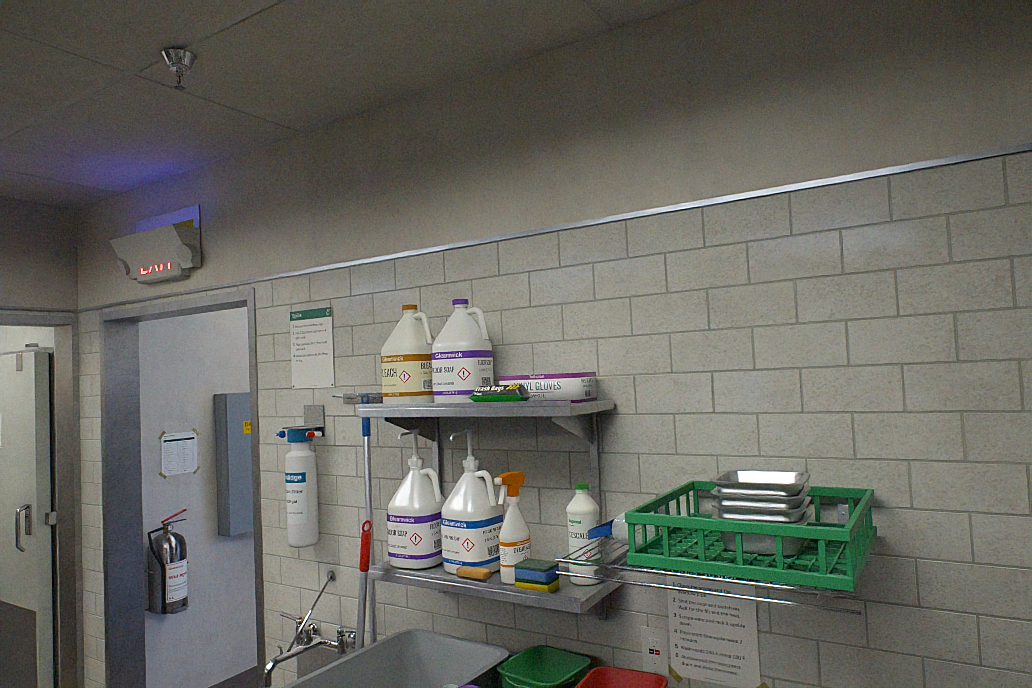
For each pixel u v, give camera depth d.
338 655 2.317
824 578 1.130
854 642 1.488
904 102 1.454
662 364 1.728
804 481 1.291
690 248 1.694
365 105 2.230
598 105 1.836
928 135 1.429
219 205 2.717
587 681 1.614
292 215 2.485
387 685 1.852
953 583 1.393
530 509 1.929
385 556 2.217
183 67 1.815
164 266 2.822
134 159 2.650
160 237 2.751
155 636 3.519
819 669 1.525
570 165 1.879
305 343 2.425
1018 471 1.338
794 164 1.570
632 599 1.762
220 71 1.942
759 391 1.601
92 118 2.234
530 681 1.610
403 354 1.917
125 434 3.208
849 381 1.500
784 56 1.584
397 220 2.214
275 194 2.537
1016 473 1.340
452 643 1.862
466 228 2.065
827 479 1.521
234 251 2.662
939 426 1.409
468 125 2.067
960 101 1.400
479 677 1.663
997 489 1.356
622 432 1.783
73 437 3.240
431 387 1.950
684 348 1.698
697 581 1.669
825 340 1.527
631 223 1.778
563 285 1.882
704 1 1.686
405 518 1.891
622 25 1.794
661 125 1.741
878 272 1.473
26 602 3.773
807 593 1.541
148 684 3.474
